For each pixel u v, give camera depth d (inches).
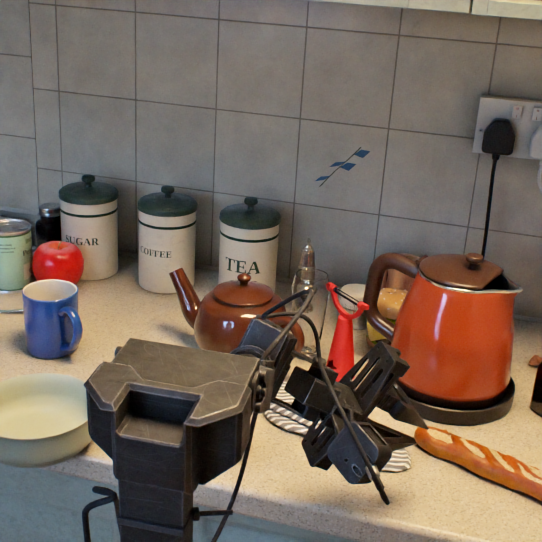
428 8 39.33
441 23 50.71
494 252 54.82
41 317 45.94
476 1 38.66
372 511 36.26
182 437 18.45
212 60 55.38
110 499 20.45
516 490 38.25
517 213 53.52
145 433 18.52
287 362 30.75
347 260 57.80
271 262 54.64
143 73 57.00
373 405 33.66
